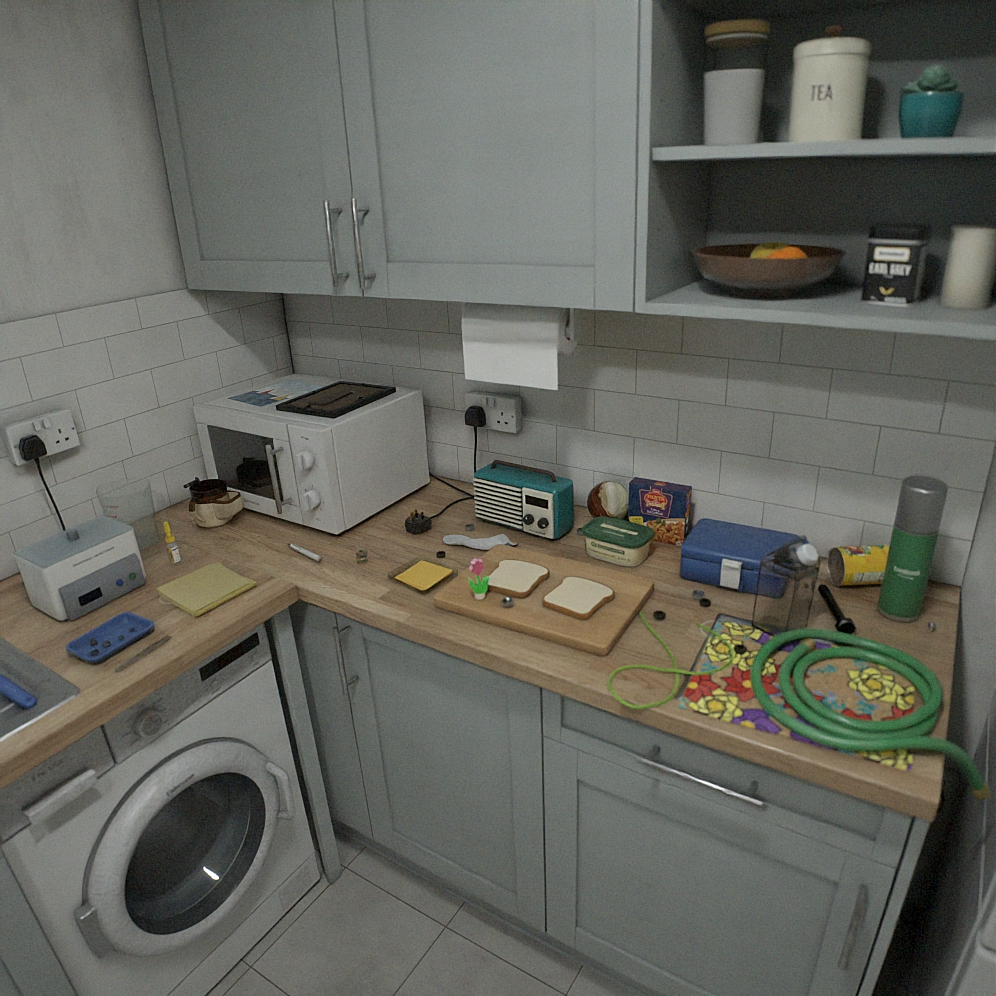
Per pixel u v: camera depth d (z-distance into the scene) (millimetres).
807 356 1373
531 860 1480
